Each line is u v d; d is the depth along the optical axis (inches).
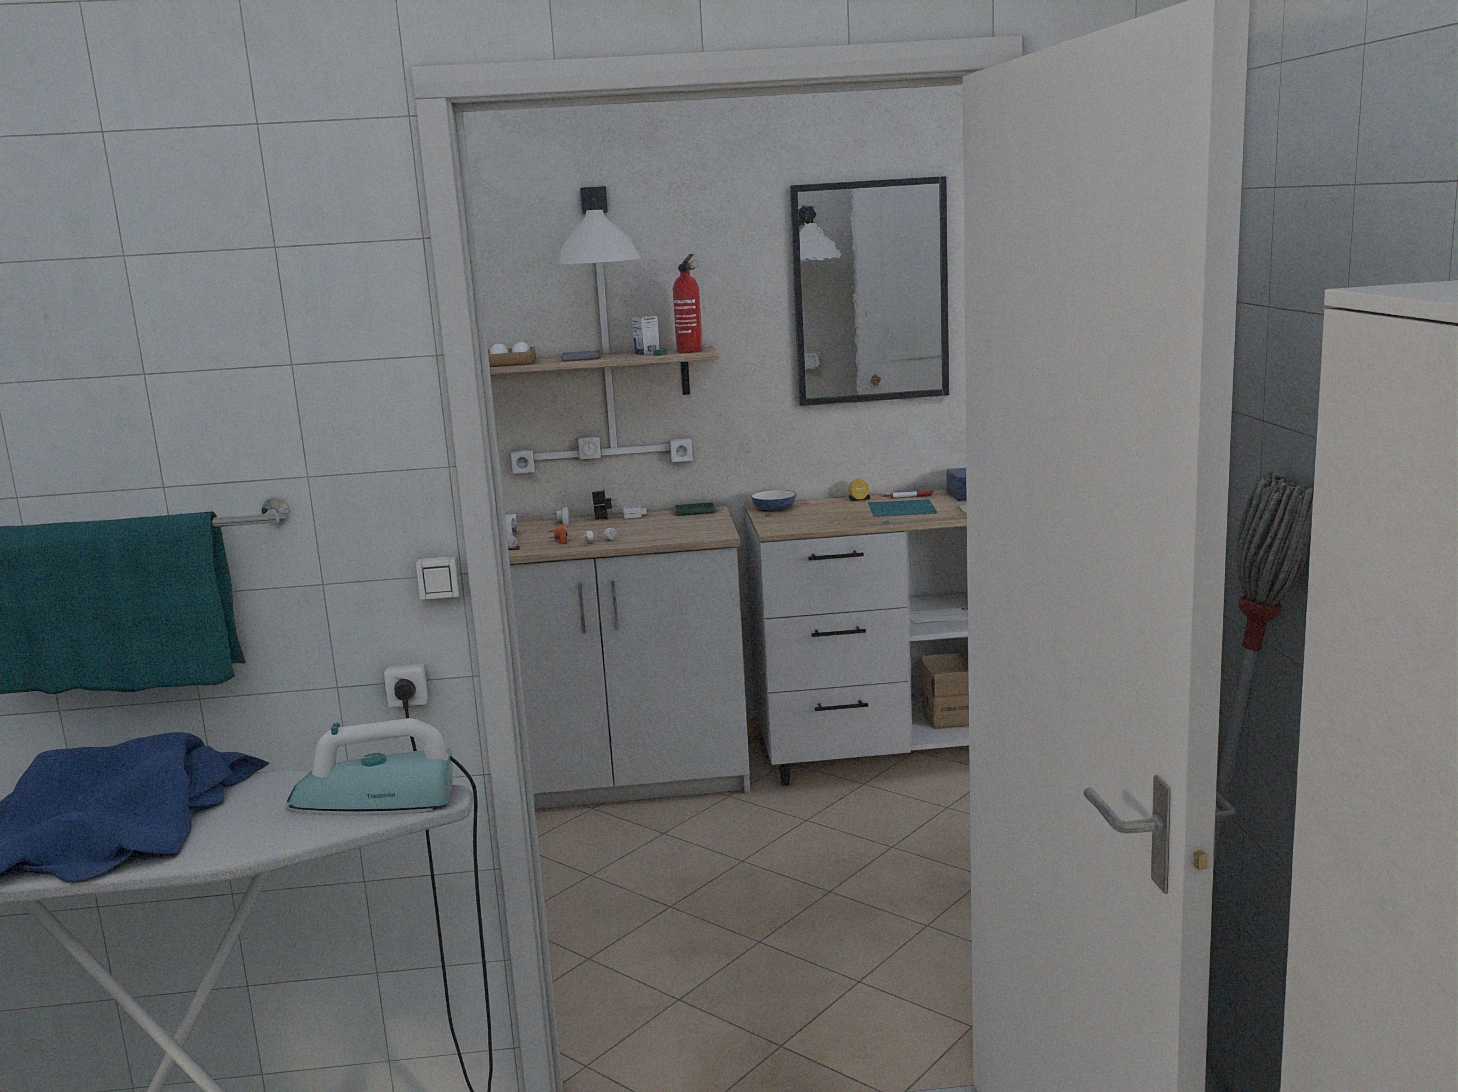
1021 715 89.03
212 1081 91.63
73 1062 102.97
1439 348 49.97
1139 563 67.83
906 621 162.05
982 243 88.67
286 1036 103.98
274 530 93.93
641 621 159.25
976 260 90.26
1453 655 50.57
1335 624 58.89
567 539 161.74
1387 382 53.50
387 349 91.45
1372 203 77.80
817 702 163.73
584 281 166.35
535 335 167.50
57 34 84.82
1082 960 81.40
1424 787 53.14
